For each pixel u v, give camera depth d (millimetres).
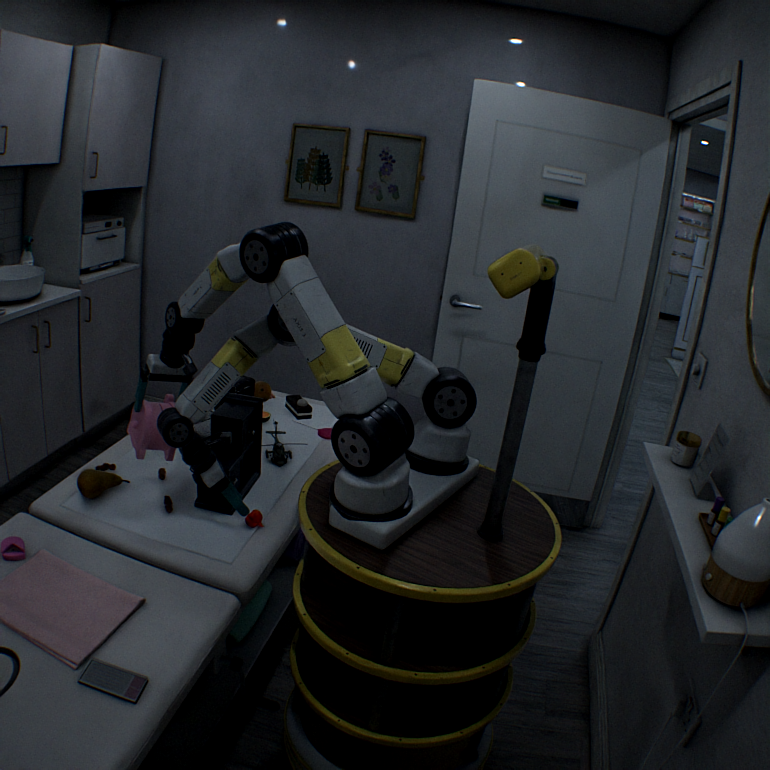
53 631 976
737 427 1319
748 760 808
